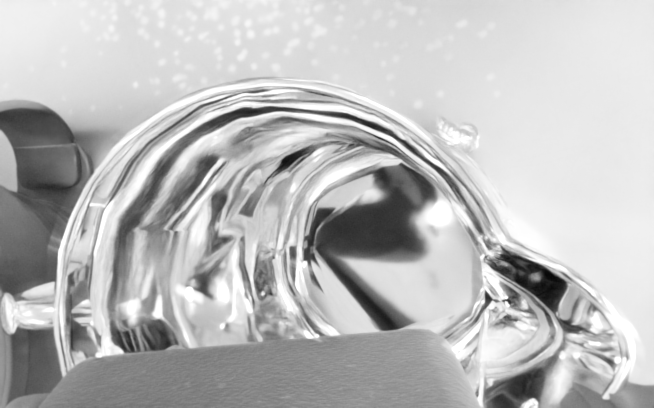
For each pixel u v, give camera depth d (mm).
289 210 253
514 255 144
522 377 154
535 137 249
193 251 199
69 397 64
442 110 256
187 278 199
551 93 246
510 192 252
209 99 158
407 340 70
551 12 244
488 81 251
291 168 243
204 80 276
